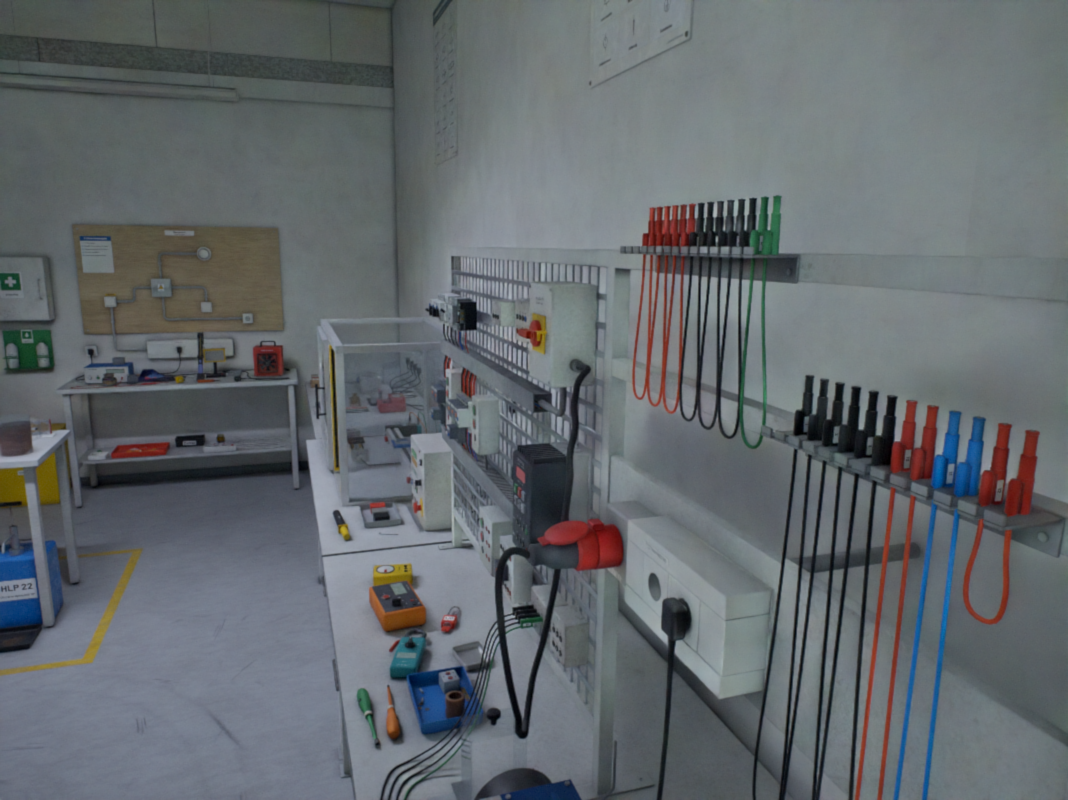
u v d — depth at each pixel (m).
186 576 4.221
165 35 5.341
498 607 1.118
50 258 5.401
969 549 1.075
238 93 5.538
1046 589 0.968
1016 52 0.968
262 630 3.642
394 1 5.592
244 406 6.010
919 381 1.144
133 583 4.127
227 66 5.491
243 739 2.841
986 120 1.014
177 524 4.996
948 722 0.651
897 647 0.656
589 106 2.277
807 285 1.376
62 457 3.961
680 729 1.651
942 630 0.608
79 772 2.655
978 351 1.044
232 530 4.903
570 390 1.477
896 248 1.173
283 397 6.089
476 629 2.072
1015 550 1.007
